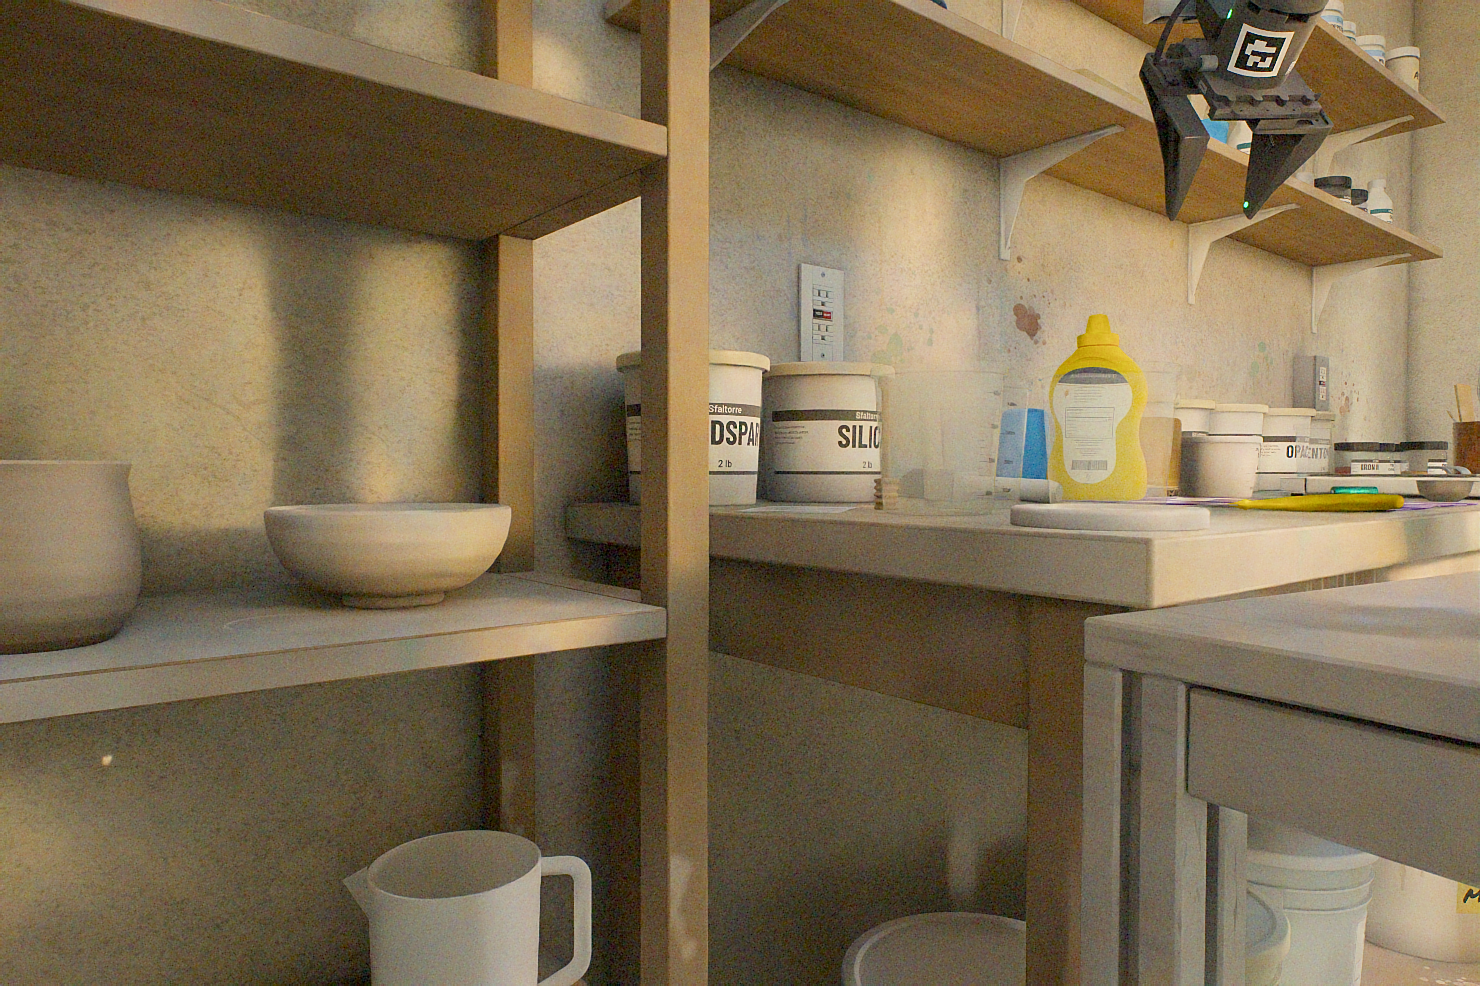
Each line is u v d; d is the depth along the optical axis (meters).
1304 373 1.994
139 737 0.706
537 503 0.907
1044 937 0.540
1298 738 0.279
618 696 0.900
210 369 0.731
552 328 0.914
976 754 1.348
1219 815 0.323
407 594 0.615
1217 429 1.496
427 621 0.572
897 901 1.247
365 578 0.588
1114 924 0.332
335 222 0.786
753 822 1.087
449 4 0.843
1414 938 1.339
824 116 1.135
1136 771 0.331
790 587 0.736
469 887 0.733
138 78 0.499
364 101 0.530
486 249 0.848
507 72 0.832
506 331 0.836
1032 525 0.539
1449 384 2.400
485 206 0.740
